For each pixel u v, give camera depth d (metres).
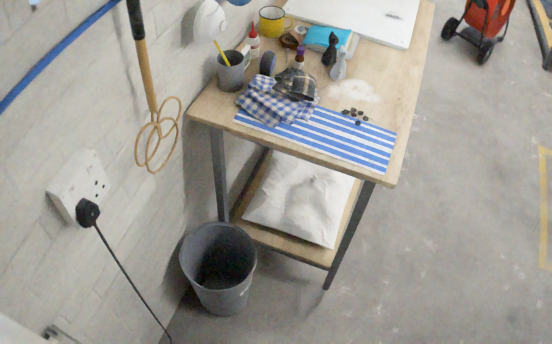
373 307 1.731
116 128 0.865
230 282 1.776
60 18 0.580
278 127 1.124
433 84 2.674
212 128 1.226
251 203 1.701
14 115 0.557
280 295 1.754
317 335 1.648
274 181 1.722
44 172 0.676
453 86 2.680
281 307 1.721
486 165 2.259
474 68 2.838
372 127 1.142
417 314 1.710
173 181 1.254
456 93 2.636
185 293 1.735
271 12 1.387
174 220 1.364
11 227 0.618
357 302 1.745
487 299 1.747
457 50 2.962
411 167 2.221
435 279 1.817
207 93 1.197
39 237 0.708
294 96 1.139
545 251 1.904
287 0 1.545
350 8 1.503
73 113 0.707
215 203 1.738
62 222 0.772
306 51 1.343
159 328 1.554
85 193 0.757
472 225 2.004
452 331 1.655
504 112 2.562
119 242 1.039
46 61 0.565
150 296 1.363
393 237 1.951
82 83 0.702
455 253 1.903
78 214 0.739
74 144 0.740
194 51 1.089
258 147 2.111
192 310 1.690
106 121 0.819
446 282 1.807
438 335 1.645
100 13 0.646
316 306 1.729
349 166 1.057
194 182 1.427
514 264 1.861
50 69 0.605
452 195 2.117
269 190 1.697
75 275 0.870
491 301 1.739
